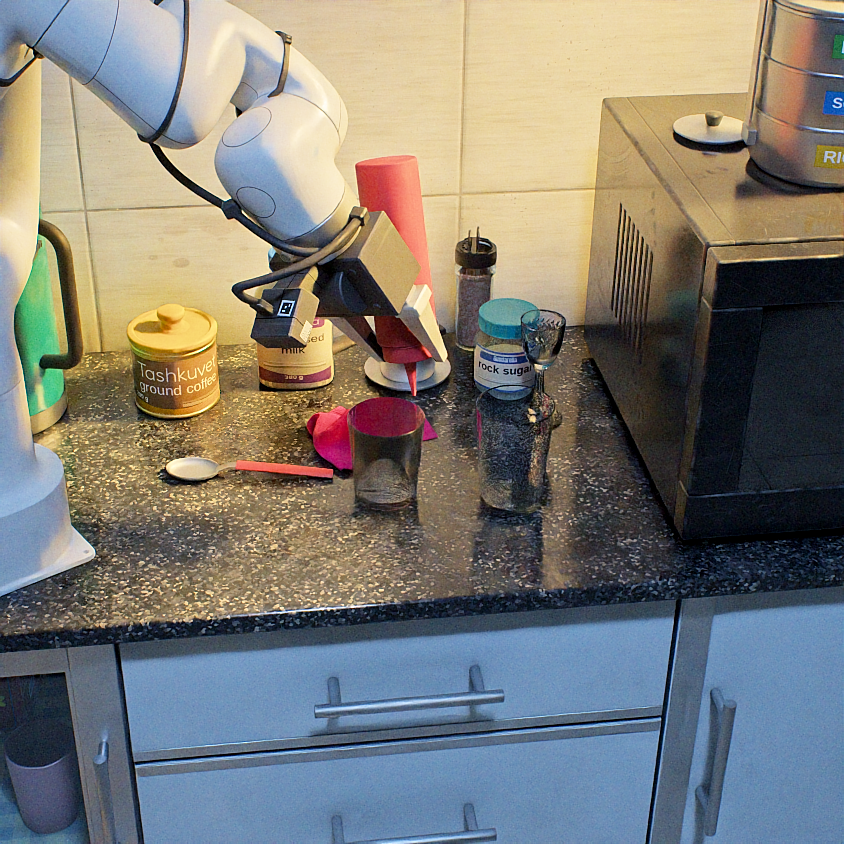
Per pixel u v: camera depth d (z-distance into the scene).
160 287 1.613
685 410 1.281
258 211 1.122
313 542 1.329
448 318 1.682
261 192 1.105
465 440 1.478
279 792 1.387
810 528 1.326
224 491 1.396
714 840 1.506
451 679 1.343
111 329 1.632
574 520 1.363
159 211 1.567
